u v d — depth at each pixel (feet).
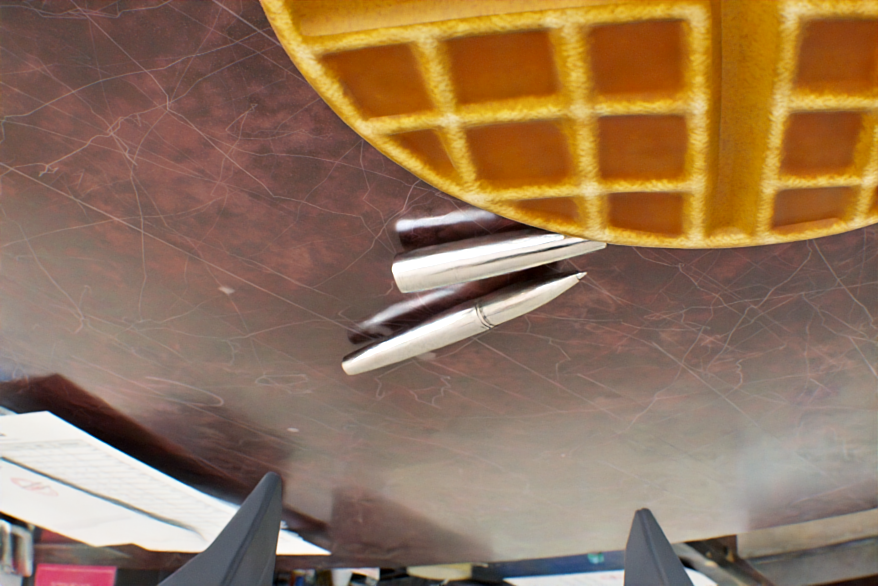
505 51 0.504
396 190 0.836
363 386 1.256
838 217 0.611
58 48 0.679
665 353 1.093
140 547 2.619
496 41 0.497
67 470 1.739
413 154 0.591
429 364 1.172
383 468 1.585
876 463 1.438
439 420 1.349
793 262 0.884
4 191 0.879
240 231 0.920
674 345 1.072
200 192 0.861
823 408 1.221
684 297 0.967
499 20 0.475
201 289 1.041
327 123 0.756
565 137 0.564
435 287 0.900
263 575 0.506
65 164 0.830
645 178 0.592
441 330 1.010
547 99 0.534
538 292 0.927
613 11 0.460
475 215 0.863
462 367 1.172
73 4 0.633
